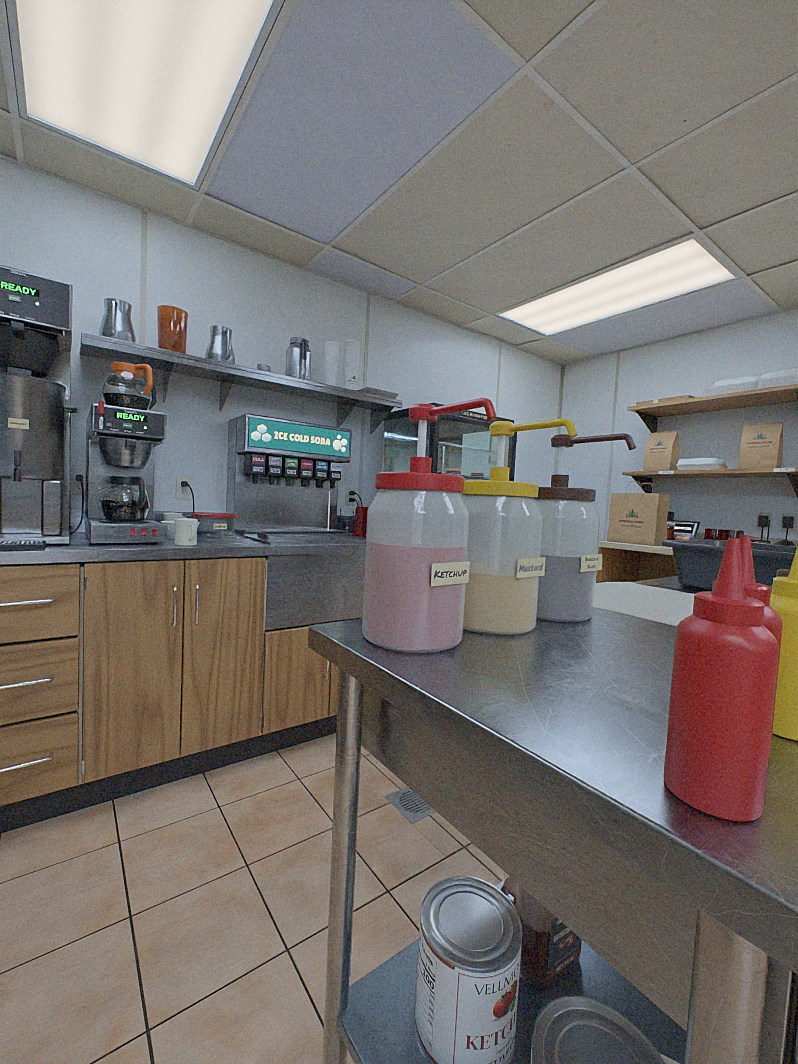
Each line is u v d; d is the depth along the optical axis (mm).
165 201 1989
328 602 2005
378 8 1167
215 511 2338
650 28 1181
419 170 1736
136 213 2040
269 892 1266
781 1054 314
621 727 429
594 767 360
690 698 317
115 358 1981
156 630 1584
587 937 429
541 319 3055
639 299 2700
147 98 1476
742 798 301
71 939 1108
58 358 1670
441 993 645
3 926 1132
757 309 2749
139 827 1484
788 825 303
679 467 2934
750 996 285
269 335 2435
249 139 1624
